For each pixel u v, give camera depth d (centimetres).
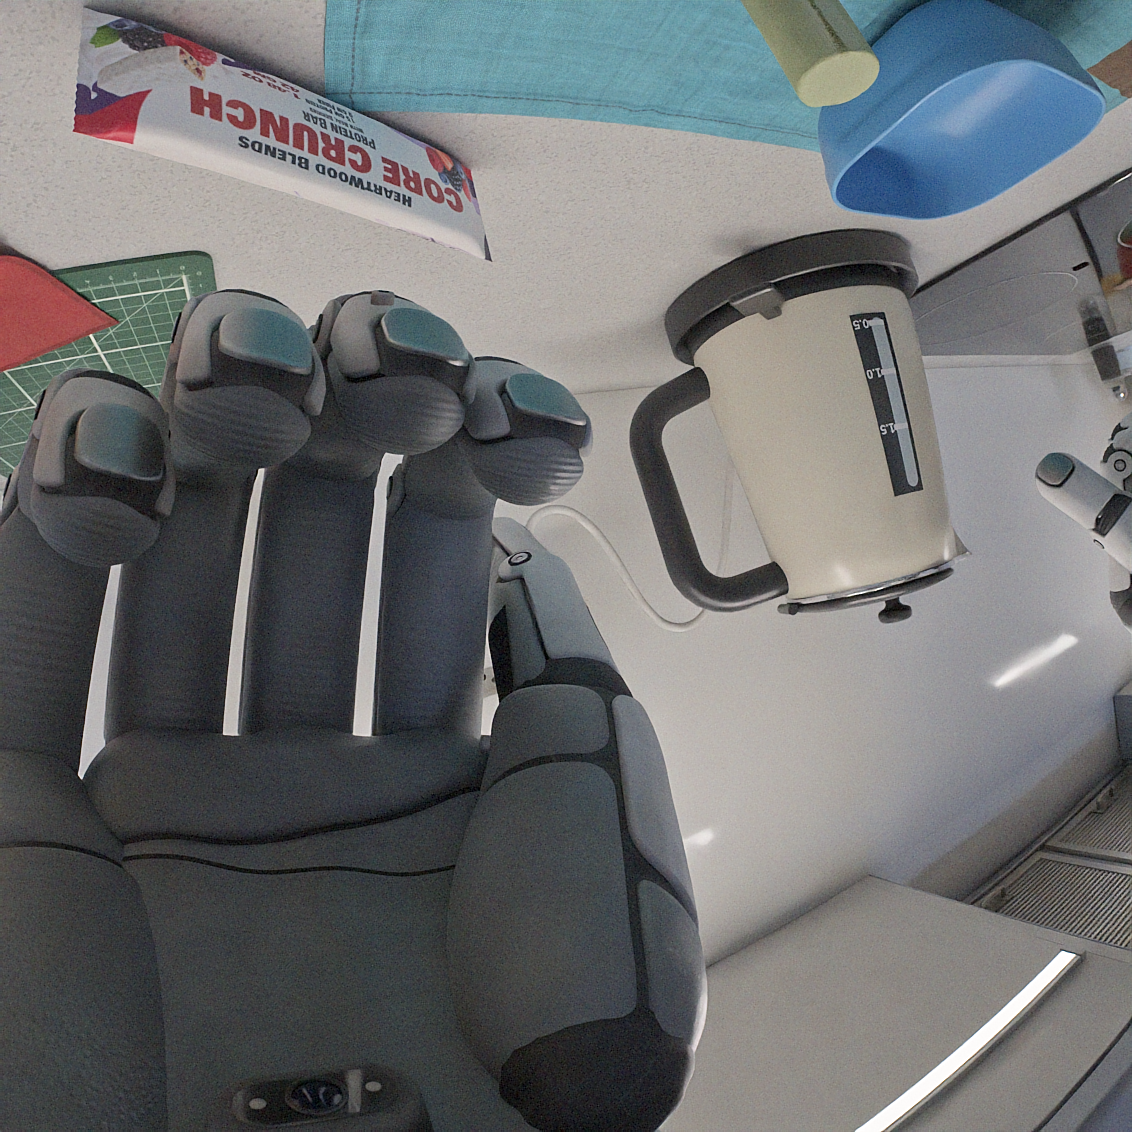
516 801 6.9
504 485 7.1
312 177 16.6
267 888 6.3
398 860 7.4
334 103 17.7
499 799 7.1
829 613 65.8
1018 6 17.6
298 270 27.6
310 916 6.1
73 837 5.4
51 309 22.8
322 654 9.2
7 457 34.9
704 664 59.5
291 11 14.2
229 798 6.9
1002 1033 34.3
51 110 14.1
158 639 7.7
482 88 19.4
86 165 16.8
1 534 6.3
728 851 57.8
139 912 5.2
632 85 20.7
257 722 8.9
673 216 31.1
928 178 25.7
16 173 15.7
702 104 22.4
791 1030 43.2
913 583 37.6
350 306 7.0
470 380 6.4
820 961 51.2
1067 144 20.5
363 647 48.9
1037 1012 35.5
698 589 42.9
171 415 7.0
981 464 79.6
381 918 6.5
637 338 47.9
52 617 6.5
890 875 65.6
